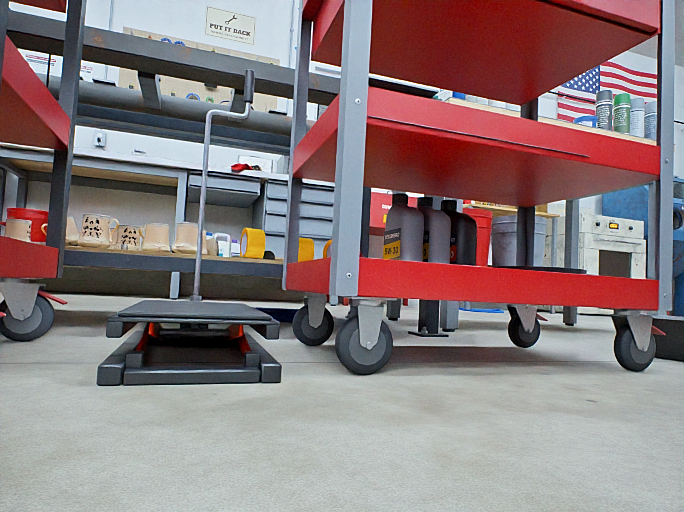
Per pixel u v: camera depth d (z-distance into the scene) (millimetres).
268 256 1697
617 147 892
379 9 916
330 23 977
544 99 4809
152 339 933
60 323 1242
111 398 520
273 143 1800
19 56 673
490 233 1771
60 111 886
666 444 460
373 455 386
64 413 456
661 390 744
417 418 505
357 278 704
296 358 869
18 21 1138
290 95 1427
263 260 1322
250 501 294
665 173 929
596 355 1168
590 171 924
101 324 1271
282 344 1057
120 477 319
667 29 948
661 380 841
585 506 312
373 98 727
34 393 524
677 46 5079
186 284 3586
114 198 3444
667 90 941
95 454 357
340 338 728
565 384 752
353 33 718
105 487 303
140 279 3480
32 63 3299
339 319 1952
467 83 1219
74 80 963
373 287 714
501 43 1016
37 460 340
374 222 3484
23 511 267
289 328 1443
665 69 941
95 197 3402
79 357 760
